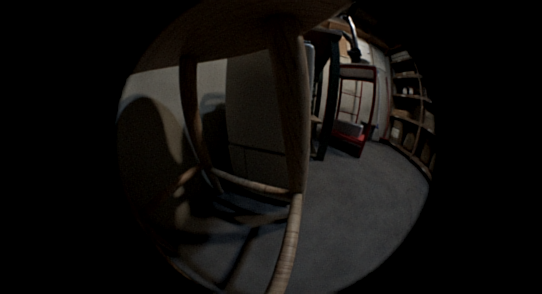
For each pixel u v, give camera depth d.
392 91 0.819
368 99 1.128
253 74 0.173
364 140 0.579
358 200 0.294
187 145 0.215
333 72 0.394
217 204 0.278
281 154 0.232
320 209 0.289
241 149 0.253
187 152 0.216
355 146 0.887
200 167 0.197
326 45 0.419
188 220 0.182
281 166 0.239
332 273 0.067
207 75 0.222
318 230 0.215
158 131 0.122
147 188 0.080
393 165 0.499
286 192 0.186
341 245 0.147
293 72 0.066
